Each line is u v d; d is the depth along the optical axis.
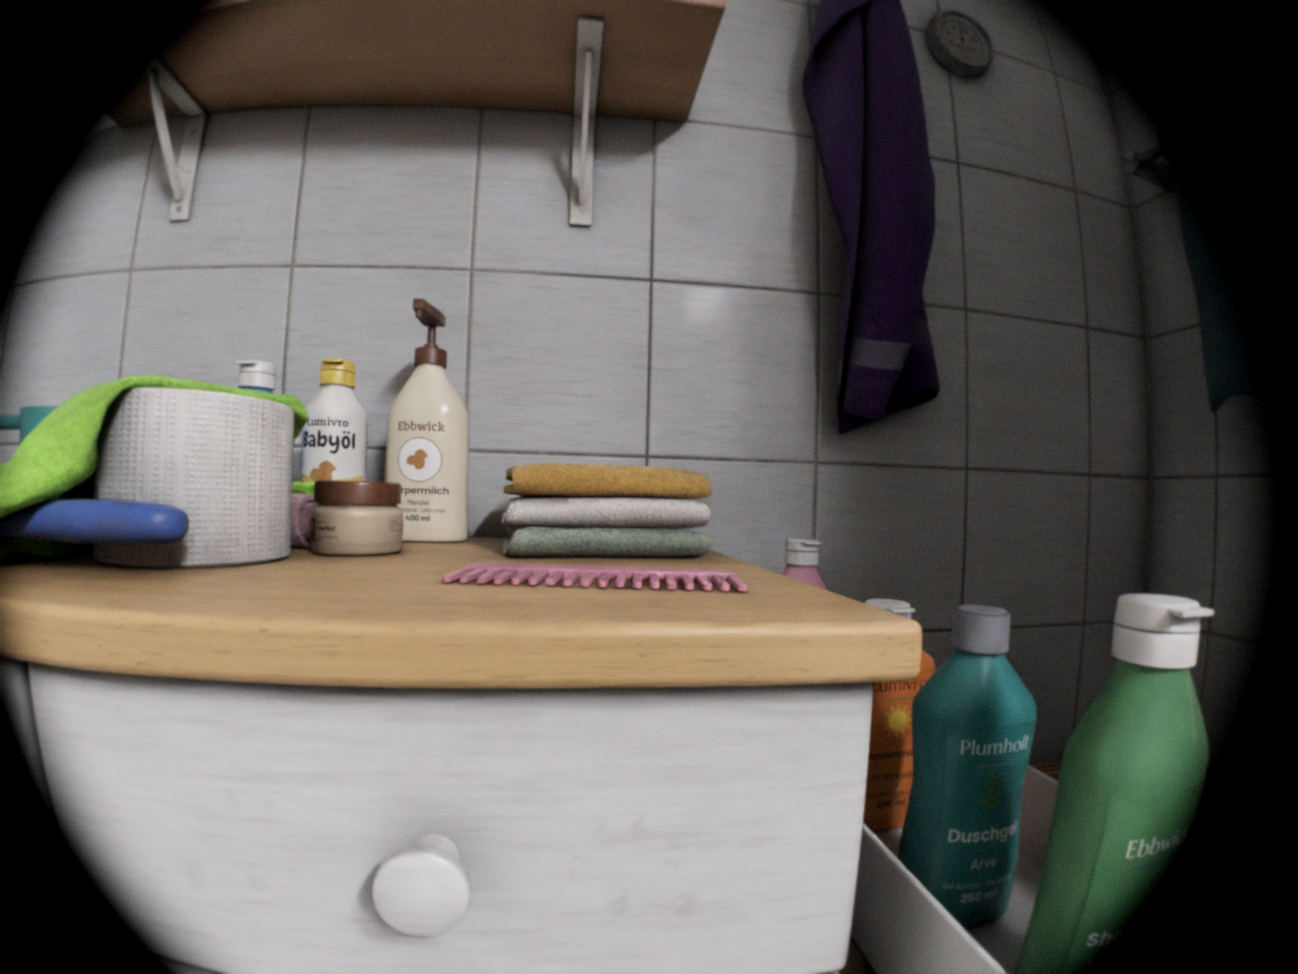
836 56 0.602
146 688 0.192
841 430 0.633
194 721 0.194
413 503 0.512
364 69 0.535
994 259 0.683
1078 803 0.194
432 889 0.179
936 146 0.674
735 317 0.646
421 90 0.575
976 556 0.682
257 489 0.316
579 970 0.210
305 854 0.199
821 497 0.658
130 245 0.569
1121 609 0.204
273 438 0.328
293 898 0.198
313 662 0.186
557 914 0.209
